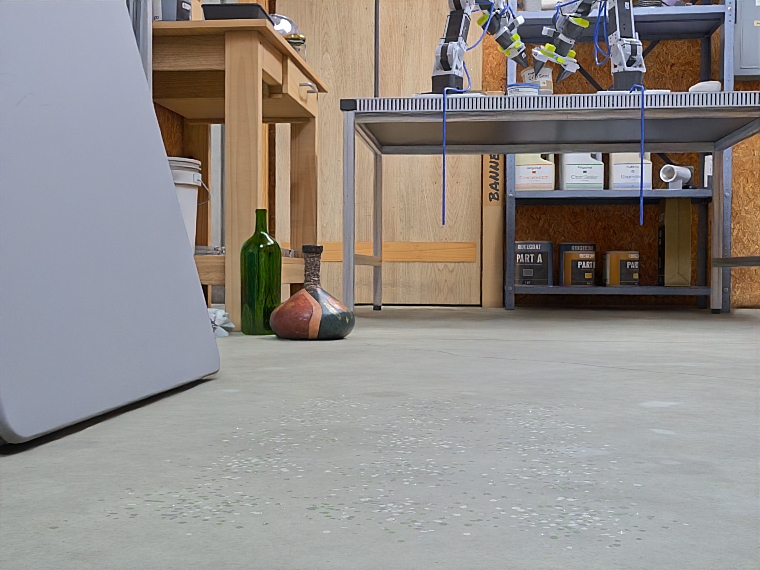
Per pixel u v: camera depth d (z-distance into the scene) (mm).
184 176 2575
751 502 646
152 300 1176
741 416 1033
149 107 1367
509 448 835
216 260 2473
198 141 3230
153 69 2486
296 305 2132
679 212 3893
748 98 2796
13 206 891
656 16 3937
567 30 3275
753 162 4197
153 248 1229
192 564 502
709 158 3871
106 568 496
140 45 2303
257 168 2418
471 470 742
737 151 4204
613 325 2806
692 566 504
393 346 1970
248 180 2421
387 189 4285
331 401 1131
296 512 610
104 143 1159
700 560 515
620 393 1222
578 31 3276
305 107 2924
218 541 545
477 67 4221
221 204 4498
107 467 748
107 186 1131
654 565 505
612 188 3918
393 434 898
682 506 633
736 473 739
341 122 4309
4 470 737
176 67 2478
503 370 1499
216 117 3118
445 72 2997
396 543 542
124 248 1131
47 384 865
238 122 2422
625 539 554
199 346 1304
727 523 591
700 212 4221
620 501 645
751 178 4199
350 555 519
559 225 4302
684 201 3891
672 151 3676
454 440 873
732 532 571
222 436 889
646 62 4245
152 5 2442
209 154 3239
